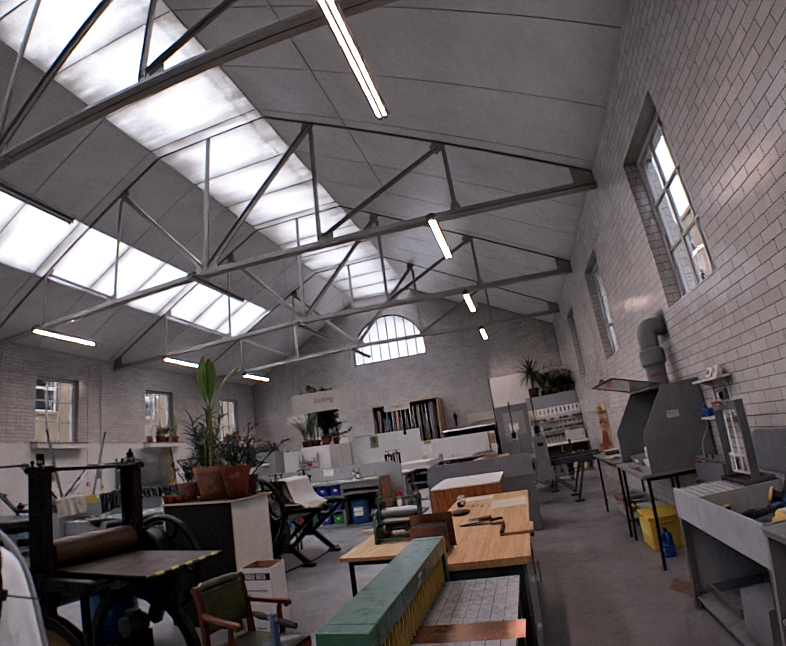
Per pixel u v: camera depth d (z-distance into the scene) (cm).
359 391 1860.0
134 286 1114.1
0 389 922.9
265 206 1136.4
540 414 1315.5
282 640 247.3
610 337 806.9
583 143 577.2
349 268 1567.6
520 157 664.9
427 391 1783.4
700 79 276.9
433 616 162.0
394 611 128.7
